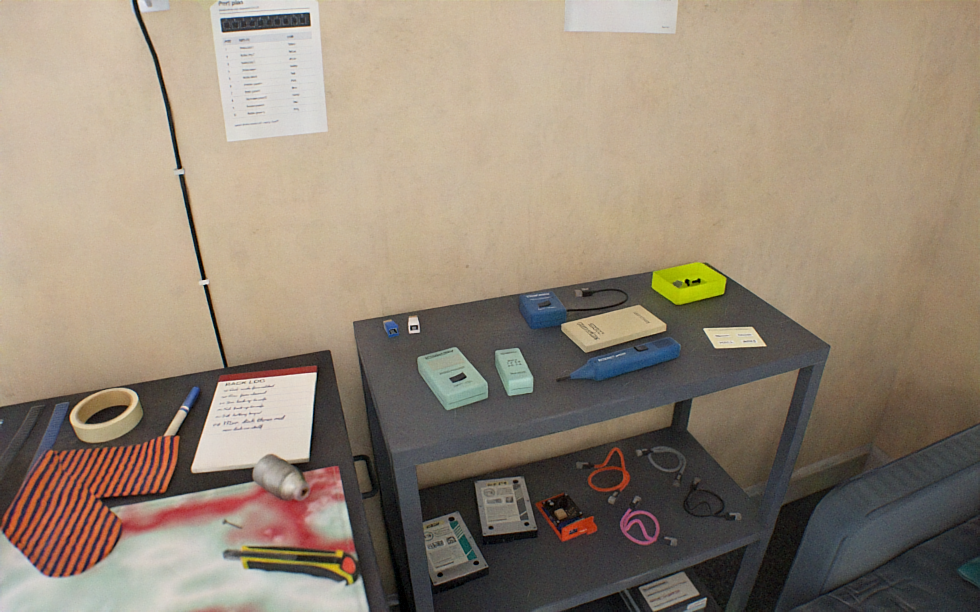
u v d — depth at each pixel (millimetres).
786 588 1175
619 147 1081
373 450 1135
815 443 1713
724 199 1208
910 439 1688
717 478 1251
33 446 761
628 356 878
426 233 1035
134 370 965
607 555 1085
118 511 663
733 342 953
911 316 1612
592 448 1348
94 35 742
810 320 1460
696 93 1082
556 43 961
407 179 983
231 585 581
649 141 1095
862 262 1436
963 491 1109
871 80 1201
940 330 1548
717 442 1543
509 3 909
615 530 1138
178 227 893
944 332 1537
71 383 936
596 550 1097
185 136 841
